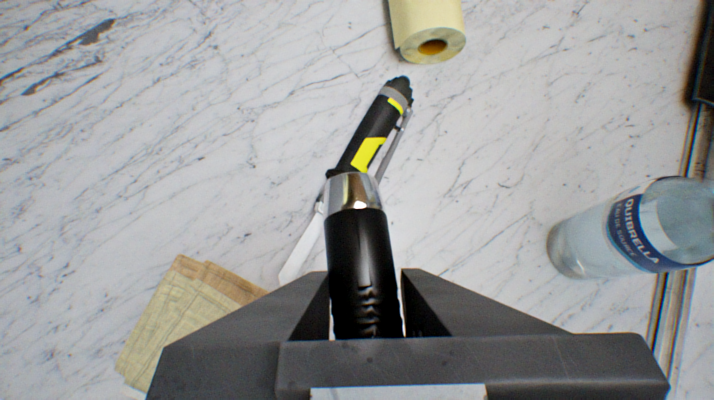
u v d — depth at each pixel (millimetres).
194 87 458
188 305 391
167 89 455
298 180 439
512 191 450
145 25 473
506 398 63
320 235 426
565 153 464
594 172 461
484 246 433
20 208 415
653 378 60
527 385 61
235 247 418
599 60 496
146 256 411
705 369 416
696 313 429
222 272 408
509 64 488
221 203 428
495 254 432
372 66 477
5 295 395
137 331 389
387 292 154
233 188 433
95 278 403
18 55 455
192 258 413
